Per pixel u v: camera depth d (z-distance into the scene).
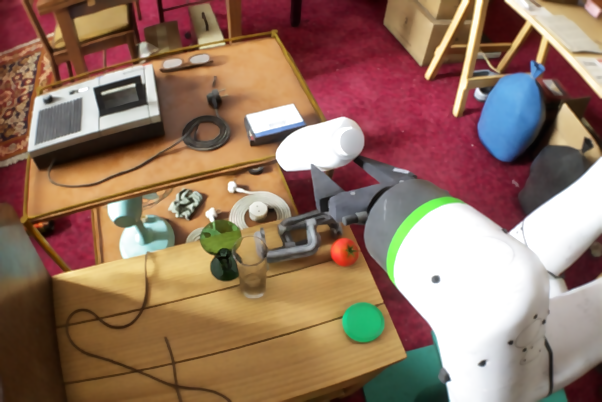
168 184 0.796
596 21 1.310
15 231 0.607
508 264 0.273
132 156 0.831
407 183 0.406
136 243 1.217
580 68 1.065
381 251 0.392
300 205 1.622
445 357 0.333
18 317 0.535
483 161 1.801
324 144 0.564
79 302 0.799
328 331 0.802
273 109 0.874
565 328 0.332
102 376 0.717
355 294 0.848
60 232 1.498
